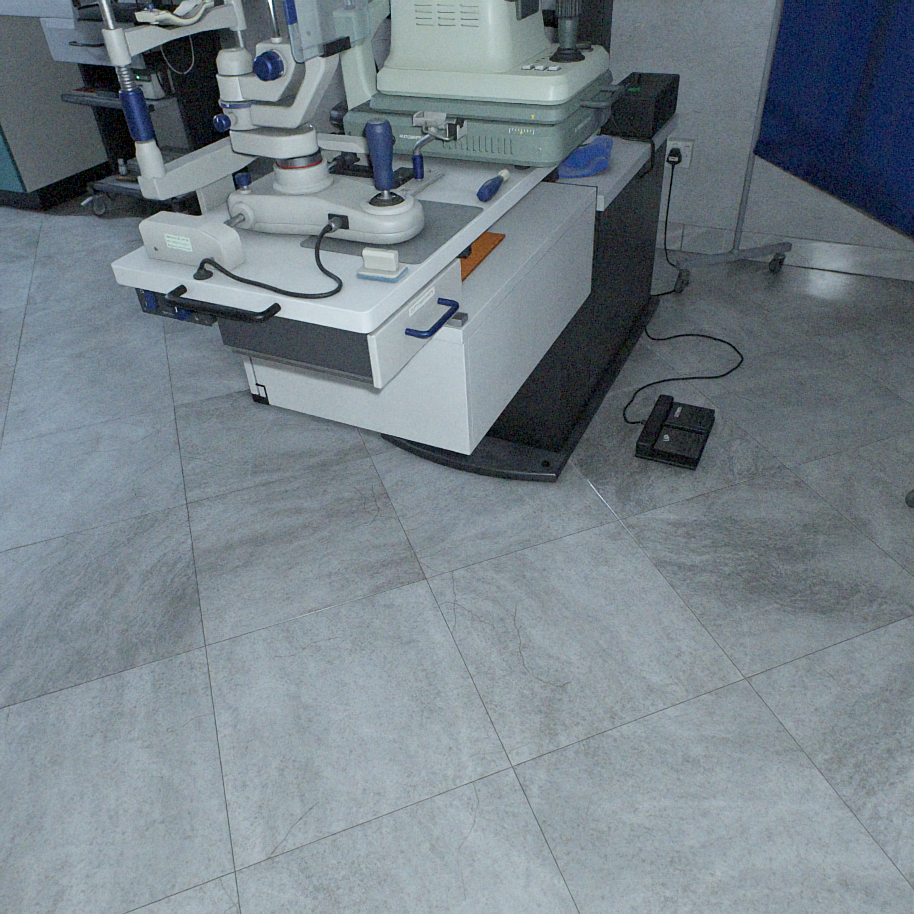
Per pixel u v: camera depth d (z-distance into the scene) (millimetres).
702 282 2626
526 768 1269
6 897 1151
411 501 1811
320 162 1063
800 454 1873
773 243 2673
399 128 1289
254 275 988
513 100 1205
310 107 1005
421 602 1564
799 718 1315
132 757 1323
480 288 1283
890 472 1803
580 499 1785
